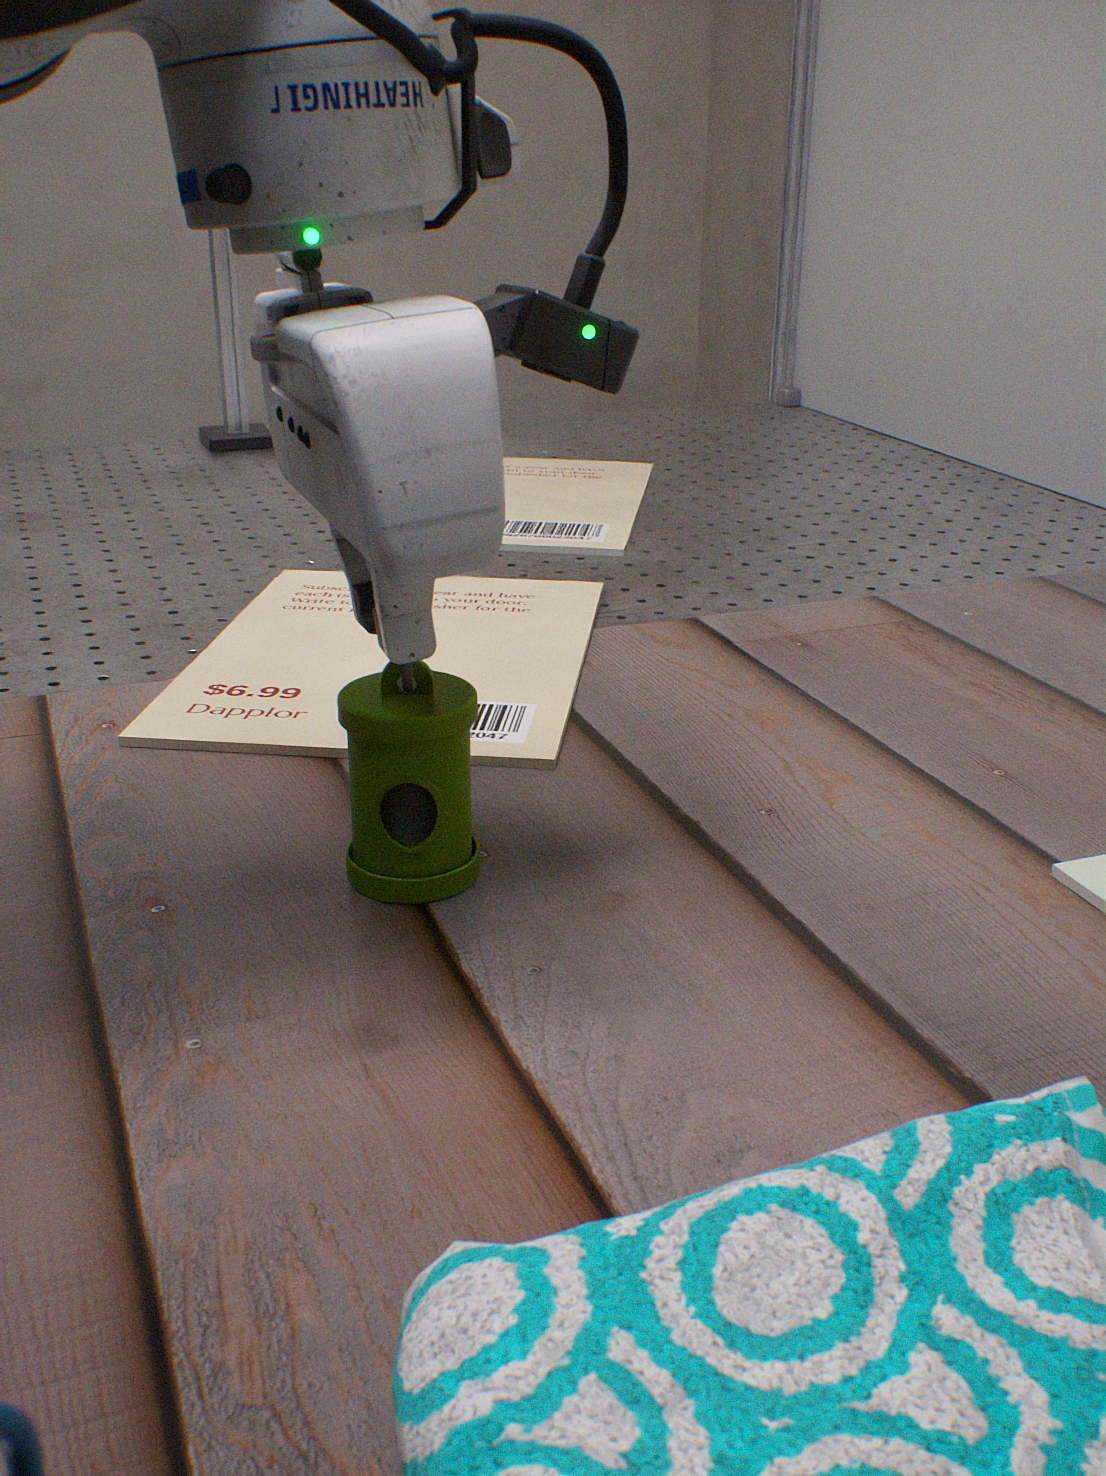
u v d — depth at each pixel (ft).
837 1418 0.947
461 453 1.336
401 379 1.309
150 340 6.539
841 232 4.608
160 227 6.378
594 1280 1.026
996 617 2.831
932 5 4.039
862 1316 1.027
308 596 2.858
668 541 3.359
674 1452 0.913
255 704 2.328
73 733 2.256
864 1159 1.131
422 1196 1.293
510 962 1.653
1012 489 3.871
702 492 3.808
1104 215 3.542
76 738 2.238
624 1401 0.944
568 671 2.481
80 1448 1.045
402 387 1.309
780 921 1.744
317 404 1.557
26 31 1.256
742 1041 1.515
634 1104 1.416
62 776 2.109
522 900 1.785
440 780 1.731
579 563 3.185
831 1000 1.588
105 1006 1.564
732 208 6.964
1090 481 3.713
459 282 6.940
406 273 6.834
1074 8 3.541
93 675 2.519
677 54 6.905
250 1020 1.542
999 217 3.900
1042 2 3.640
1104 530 3.486
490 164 1.629
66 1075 1.451
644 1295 1.020
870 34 4.324
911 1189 1.113
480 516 1.357
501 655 2.552
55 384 6.465
